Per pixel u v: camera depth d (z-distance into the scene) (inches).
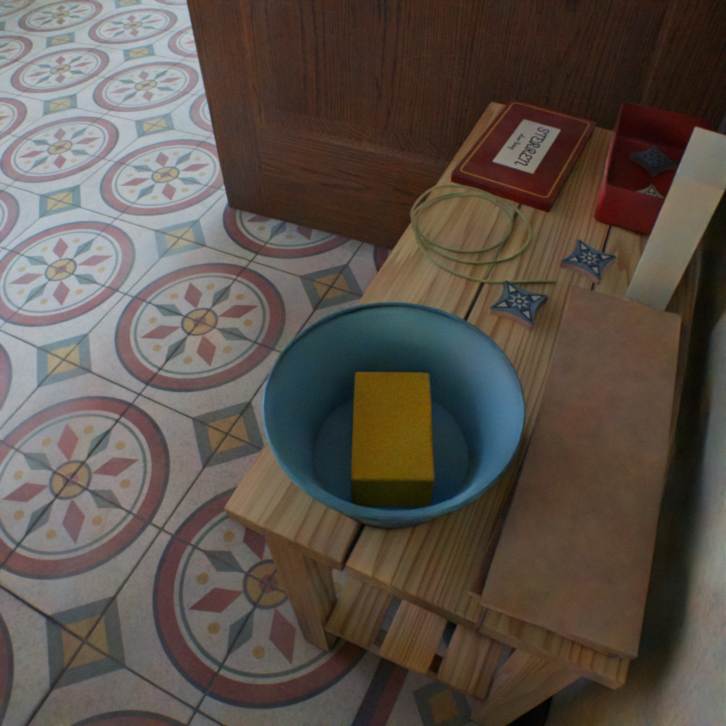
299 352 18.37
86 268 52.41
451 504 15.08
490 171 28.34
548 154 29.27
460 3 34.75
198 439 41.15
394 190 47.39
